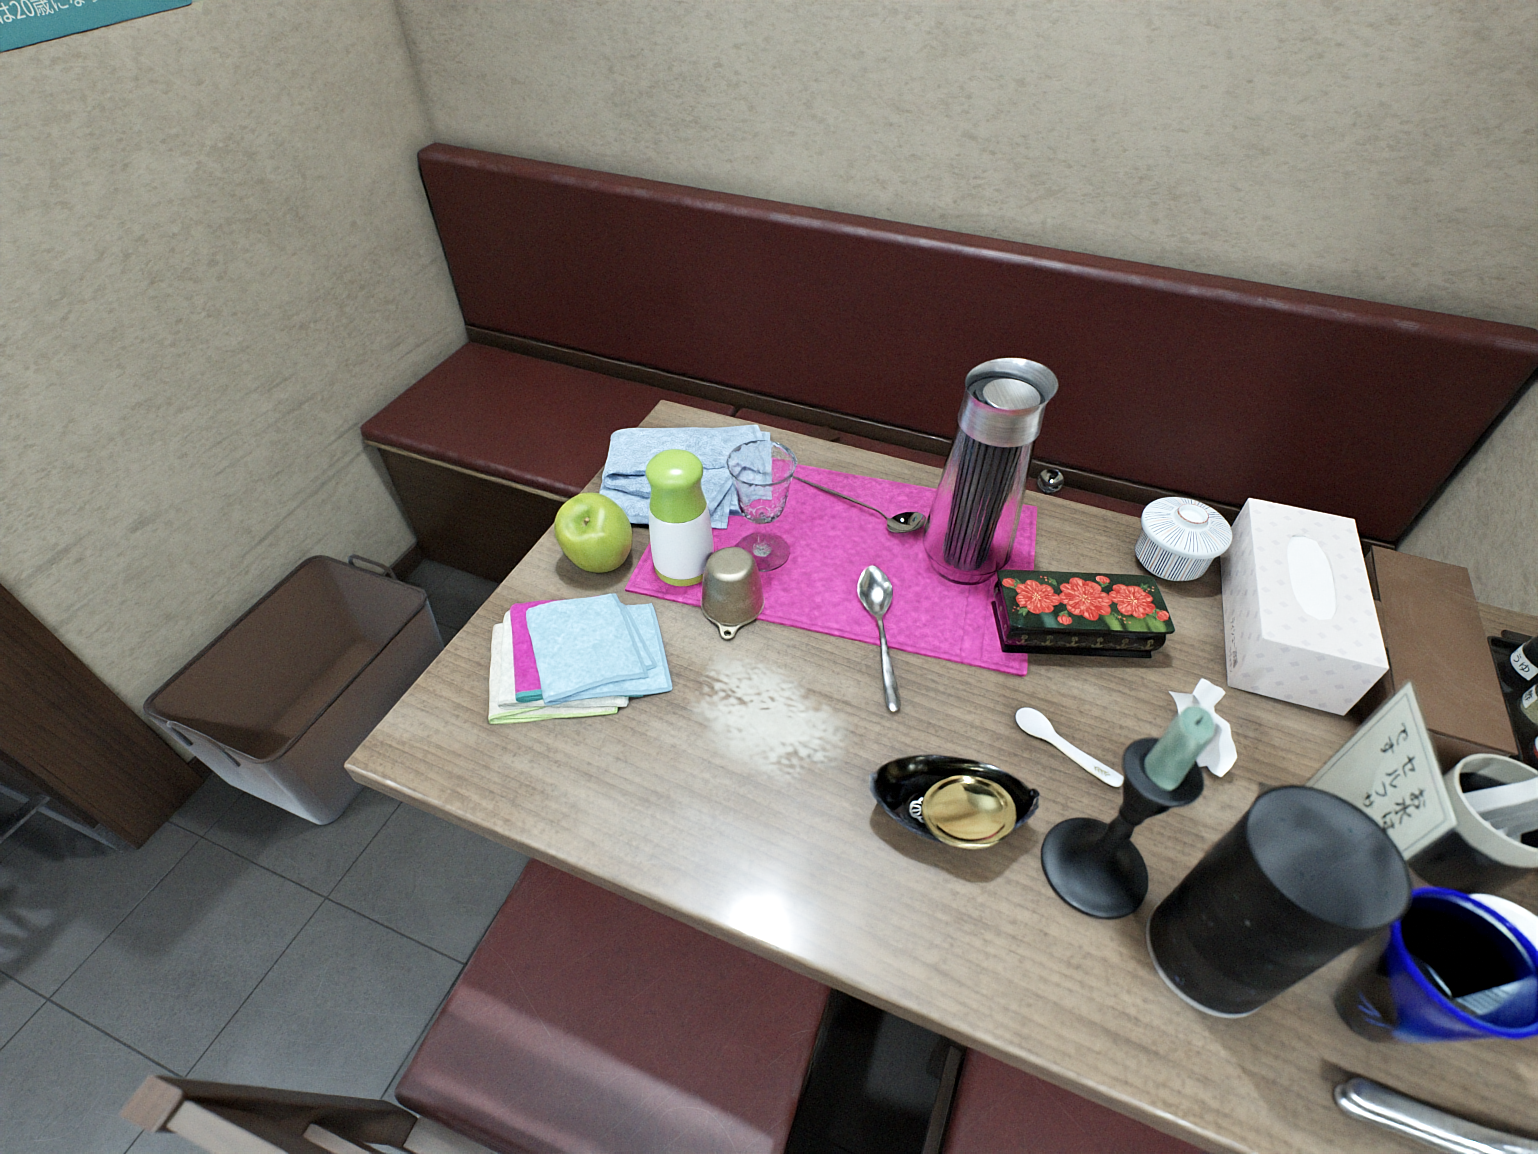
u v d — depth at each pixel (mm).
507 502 1707
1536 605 1022
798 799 782
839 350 1556
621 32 1384
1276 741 830
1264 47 1079
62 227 1120
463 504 1777
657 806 776
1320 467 1355
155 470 1333
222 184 1305
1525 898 720
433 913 1410
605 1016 900
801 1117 1206
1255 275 1268
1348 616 836
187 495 1396
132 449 1289
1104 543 1031
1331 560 893
